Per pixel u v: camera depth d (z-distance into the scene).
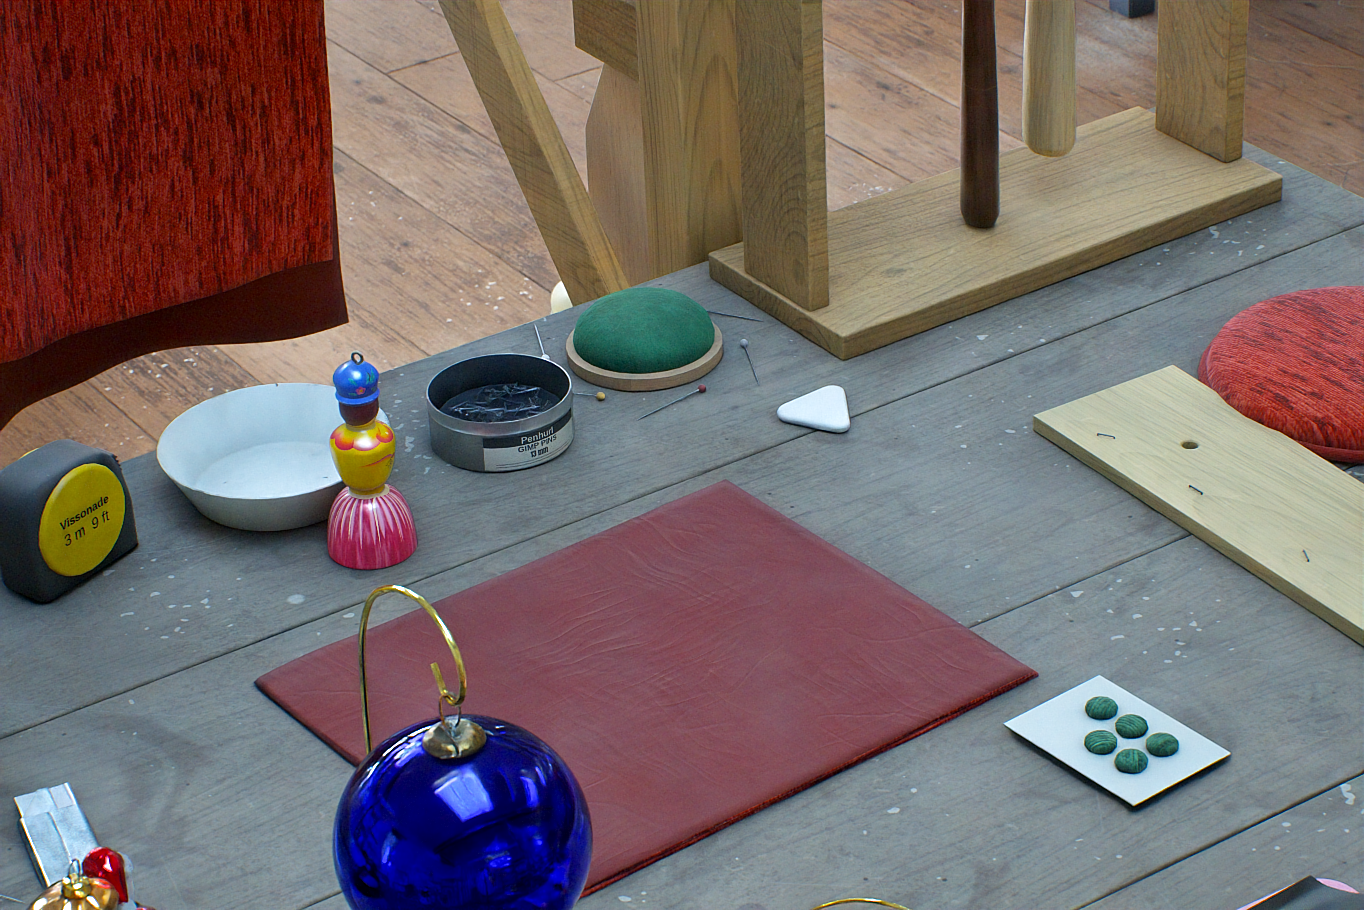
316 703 1.618
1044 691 1.608
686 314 1.888
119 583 1.726
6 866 1.525
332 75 4.395
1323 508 1.721
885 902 1.323
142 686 1.646
